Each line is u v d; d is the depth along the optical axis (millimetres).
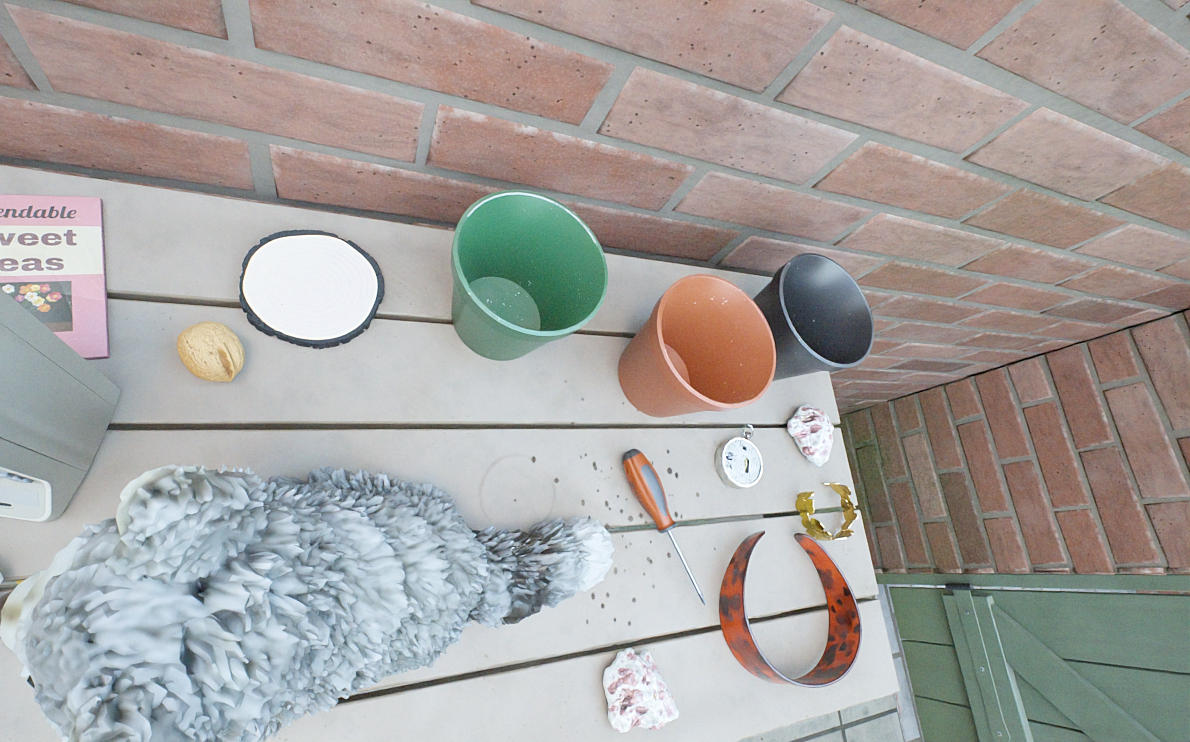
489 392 464
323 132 394
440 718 379
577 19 326
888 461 1513
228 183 435
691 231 570
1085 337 1095
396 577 290
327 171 429
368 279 438
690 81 383
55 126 365
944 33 364
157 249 393
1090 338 1106
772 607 516
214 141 392
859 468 1598
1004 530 1244
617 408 511
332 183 443
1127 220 644
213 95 355
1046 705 1162
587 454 485
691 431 538
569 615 436
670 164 464
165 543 185
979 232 637
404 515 316
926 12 347
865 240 621
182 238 402
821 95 405
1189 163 542
